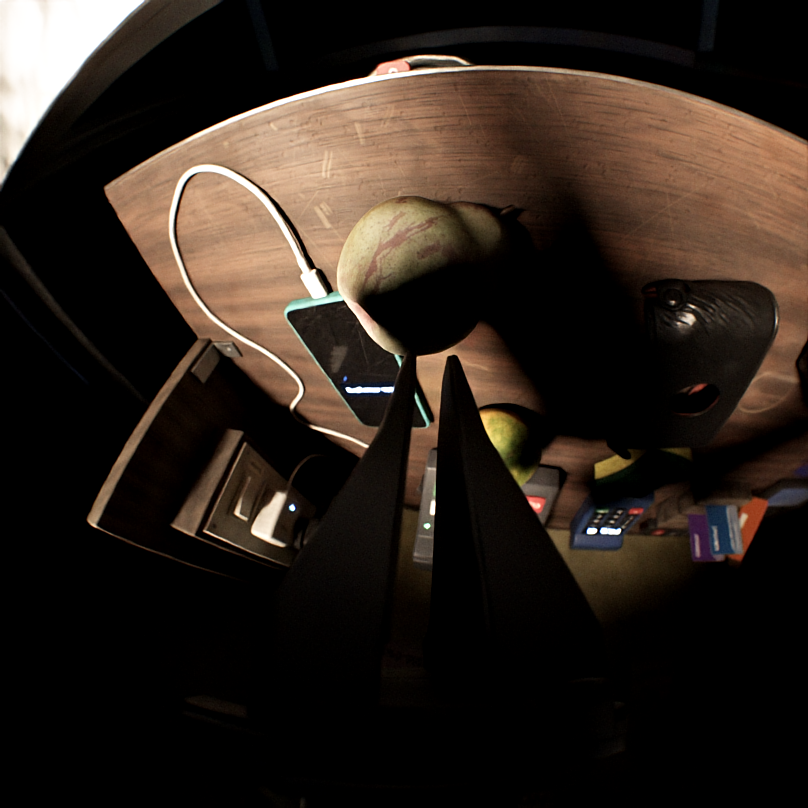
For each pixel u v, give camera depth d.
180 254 0.201
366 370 0.257
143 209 0.169
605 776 0.261
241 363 0.307
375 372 0.257
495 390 0.259
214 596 0.522
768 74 0.143
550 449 0.314
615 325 0.180
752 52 0.146
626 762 0.266
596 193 0.123
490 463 0.066
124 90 0.522
